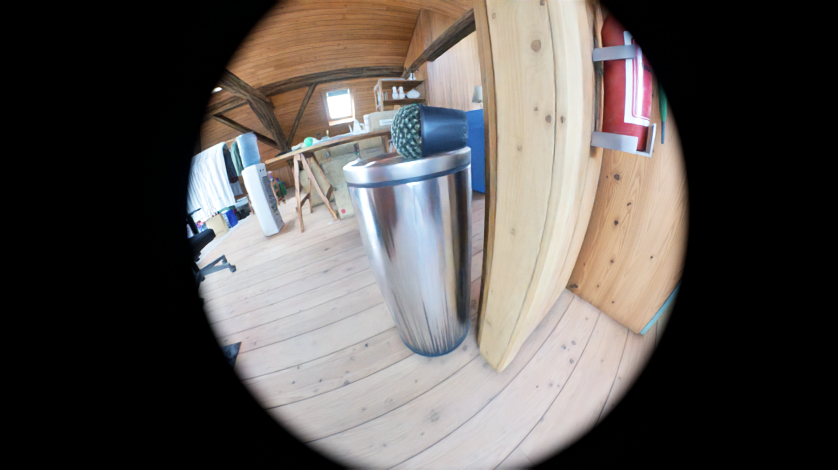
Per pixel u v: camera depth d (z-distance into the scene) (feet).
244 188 11.611
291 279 2.741
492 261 1.097
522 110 0.584
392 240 0.961
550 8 0.314
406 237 0.948
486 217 1.225
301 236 4.450
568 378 1.063
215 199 5.569
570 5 0.311
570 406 0.824
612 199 1.317
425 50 7.515
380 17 6.340
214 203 5.581
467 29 5.046
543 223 0.653
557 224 0.628
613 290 1.398
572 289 1.979
